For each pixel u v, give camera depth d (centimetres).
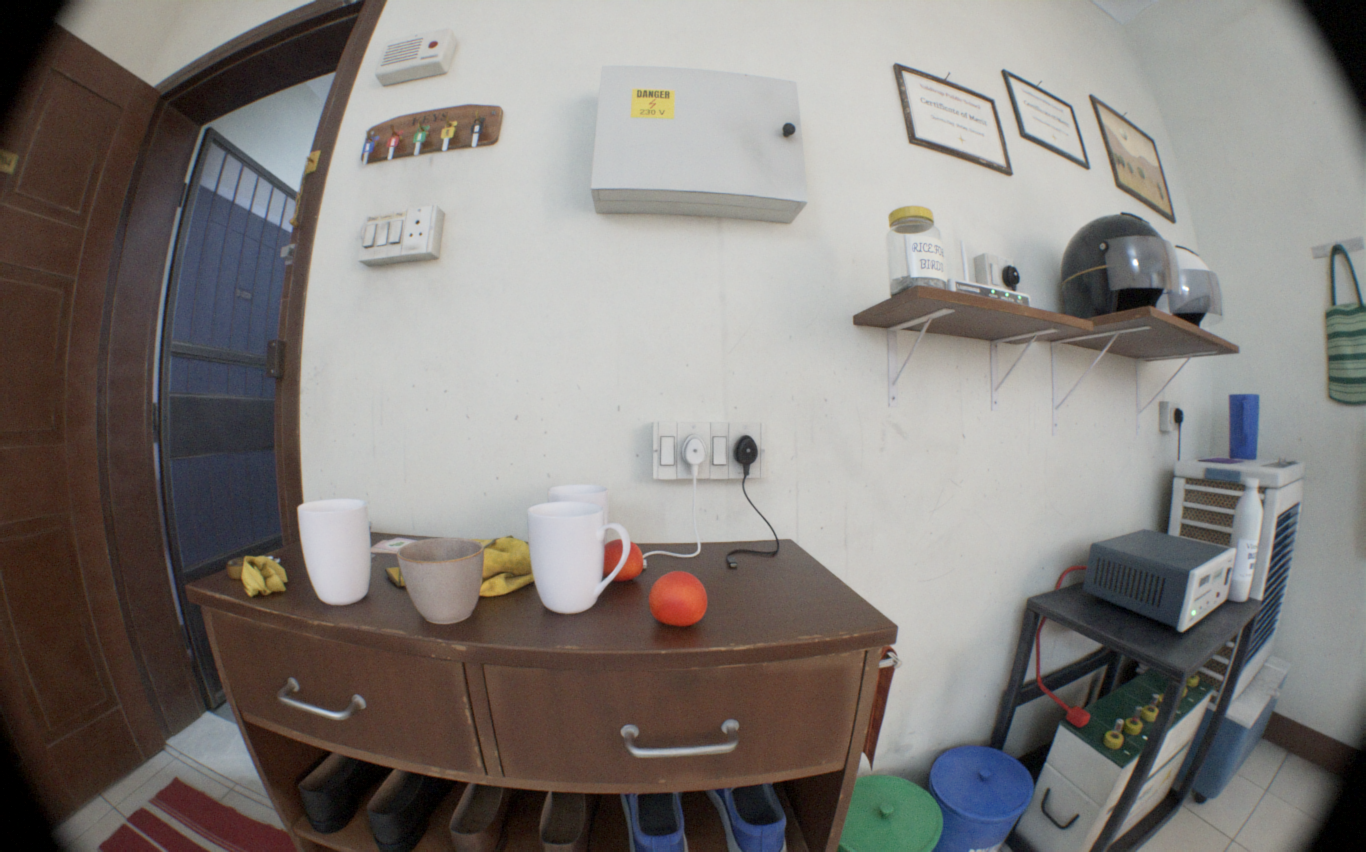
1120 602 58.0
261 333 128.4
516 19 63.5
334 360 63.1
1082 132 78.0
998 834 50.9
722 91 59.8
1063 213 76.9
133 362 66.4
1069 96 77.5
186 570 84.3
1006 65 74.8
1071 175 77.3
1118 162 79.1
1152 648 43.2
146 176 56.9
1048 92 74.8
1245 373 72.7
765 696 37.9
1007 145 74.8
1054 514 78.3
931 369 73.6
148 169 56.7
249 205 107.7
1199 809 38.7
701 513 70.2
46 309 31.9
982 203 74.2
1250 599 41.6
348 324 63.1
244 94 69.9
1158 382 82.6
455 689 35.0
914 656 75.4
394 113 62.0
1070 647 81.2
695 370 69.4
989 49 74.2
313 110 155.7
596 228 67.1
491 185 65.0
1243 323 71.5
